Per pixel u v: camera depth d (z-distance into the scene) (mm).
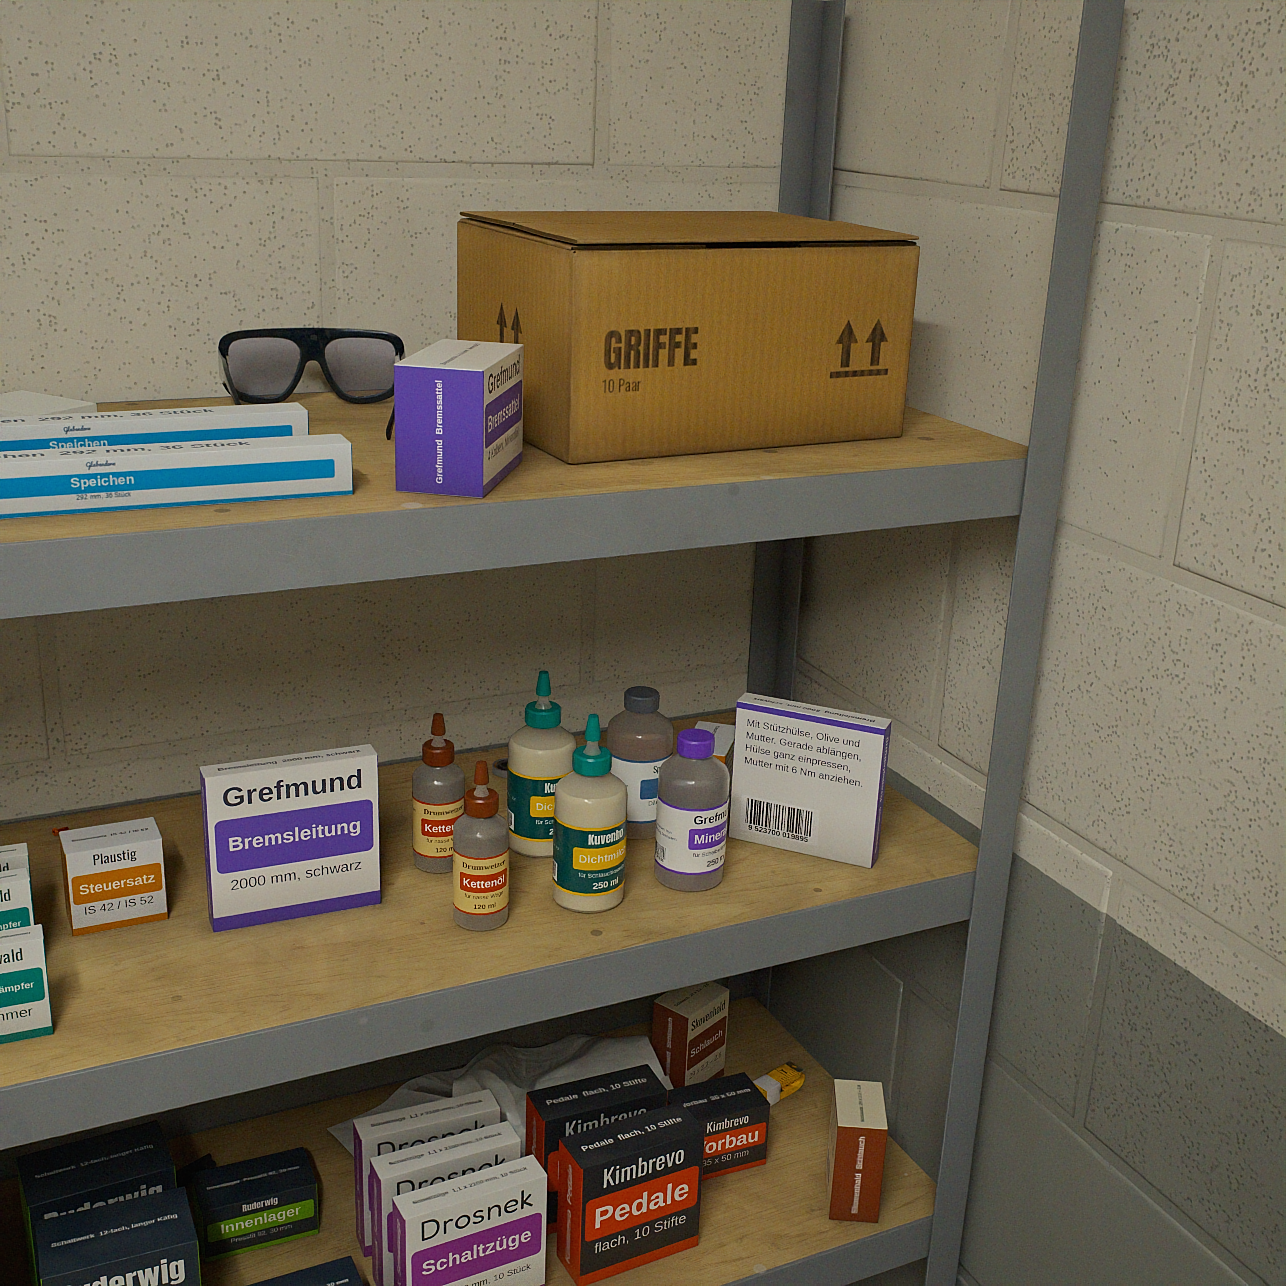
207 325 1289
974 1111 1420
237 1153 1492
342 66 1271
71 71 1185
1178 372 1129
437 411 1012
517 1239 1299
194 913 1211
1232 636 1112
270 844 1180
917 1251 1452
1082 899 1290
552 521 1040
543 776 1291
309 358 1278
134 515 956
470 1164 1317
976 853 1360
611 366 1115
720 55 1414
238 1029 1068
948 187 1344
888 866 1330
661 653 1592
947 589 1411
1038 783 1324
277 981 1126
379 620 1442
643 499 1065
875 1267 1433
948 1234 1460
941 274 1364
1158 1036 1227
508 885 1208
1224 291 1082
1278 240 1039
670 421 1152
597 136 1388
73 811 1371
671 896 1266
